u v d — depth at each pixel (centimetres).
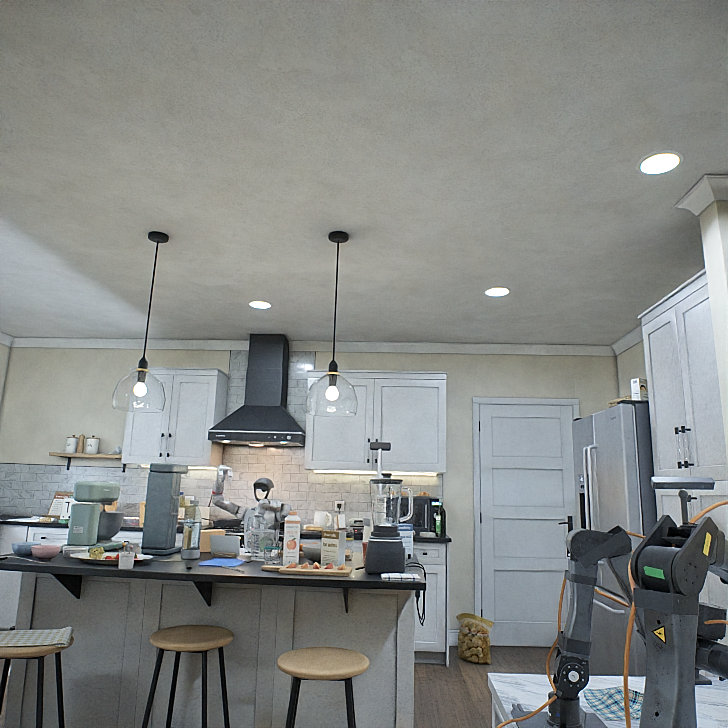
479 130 212.1
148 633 250.3
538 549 482.7
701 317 259.8
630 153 222.6
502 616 472.0
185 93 195.4
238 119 209.3
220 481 329.3
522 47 170.7
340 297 404.1
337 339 518.0
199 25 165.3
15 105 201.9
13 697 246.4
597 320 440.0
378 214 280.4
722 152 218.8
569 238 300.1
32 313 460.9
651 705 75.9
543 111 199.9
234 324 478.6
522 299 397.5
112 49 175.0
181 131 217.0
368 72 183.6
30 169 244.9
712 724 122.5
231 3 157.3
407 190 257.0
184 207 277.7
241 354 531.2
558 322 448.2
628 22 159.3
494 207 269.9
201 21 163.8
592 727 115.4
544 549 482.4
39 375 536.7
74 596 251.6
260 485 350.5
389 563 233.4
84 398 529.5
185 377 493.1
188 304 428.4
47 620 254.3
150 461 478.1
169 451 479.3
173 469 282.3
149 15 161.7
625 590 117.1
